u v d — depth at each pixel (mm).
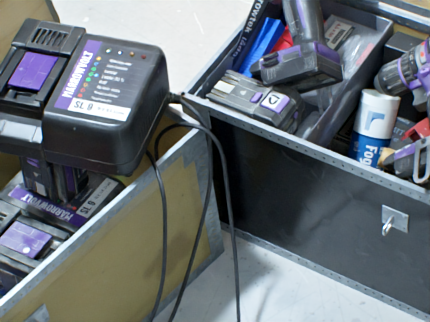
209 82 1622
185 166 1562
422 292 1590
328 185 1544
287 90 1577
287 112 1564
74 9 2098
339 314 1654
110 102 1475
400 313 1645
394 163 1467
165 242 1538
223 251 1739
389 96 1643
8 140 1514
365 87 1642
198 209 1637
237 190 1671
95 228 1477
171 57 1999
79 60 1522
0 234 1604
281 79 1554
